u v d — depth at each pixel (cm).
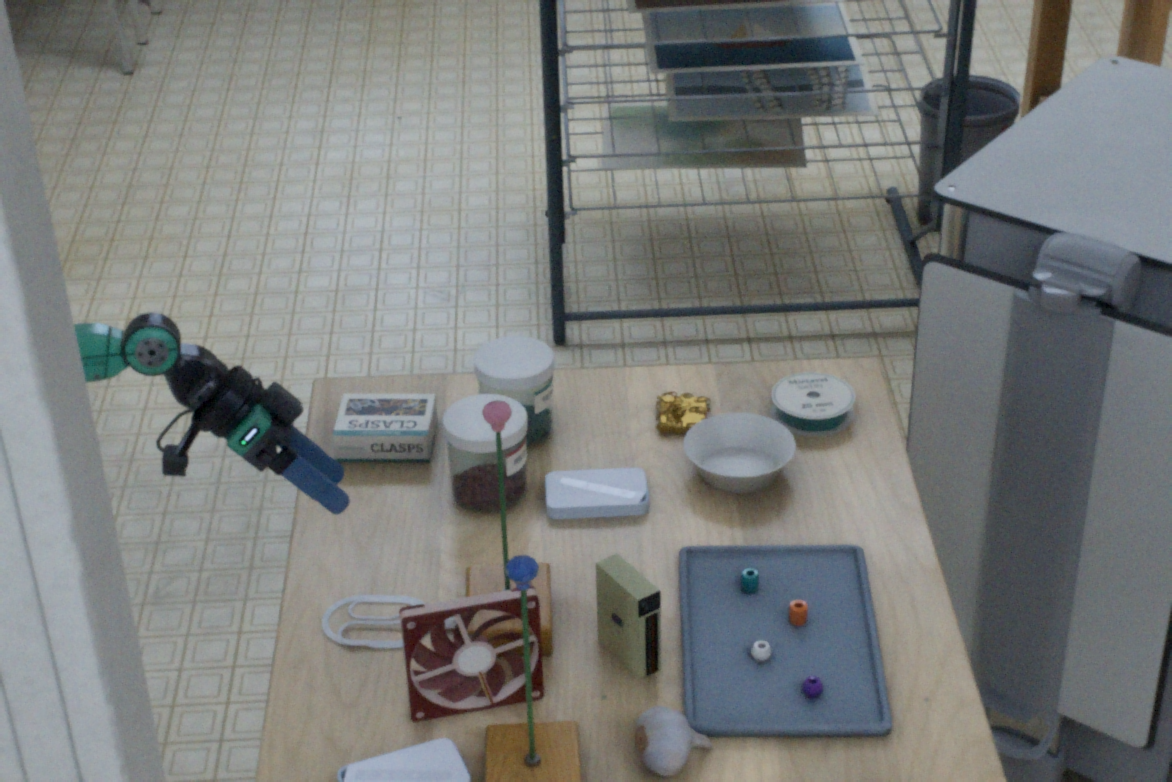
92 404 351.2
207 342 367.5
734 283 381.0
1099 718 237.7
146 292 383.0
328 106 449.9
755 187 413.2
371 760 169.6
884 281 380.2
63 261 393.6
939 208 351.9
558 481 202.2
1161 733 246.4
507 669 180.9
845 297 375.7
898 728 173.5
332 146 433.3
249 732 281.1
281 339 367.8
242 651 295.4
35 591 77.7
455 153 429.3
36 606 78.1
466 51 473.4
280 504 325.4
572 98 391.5
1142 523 220.0
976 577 239.1
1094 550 225.9
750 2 348.3
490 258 391.2
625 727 174.3
